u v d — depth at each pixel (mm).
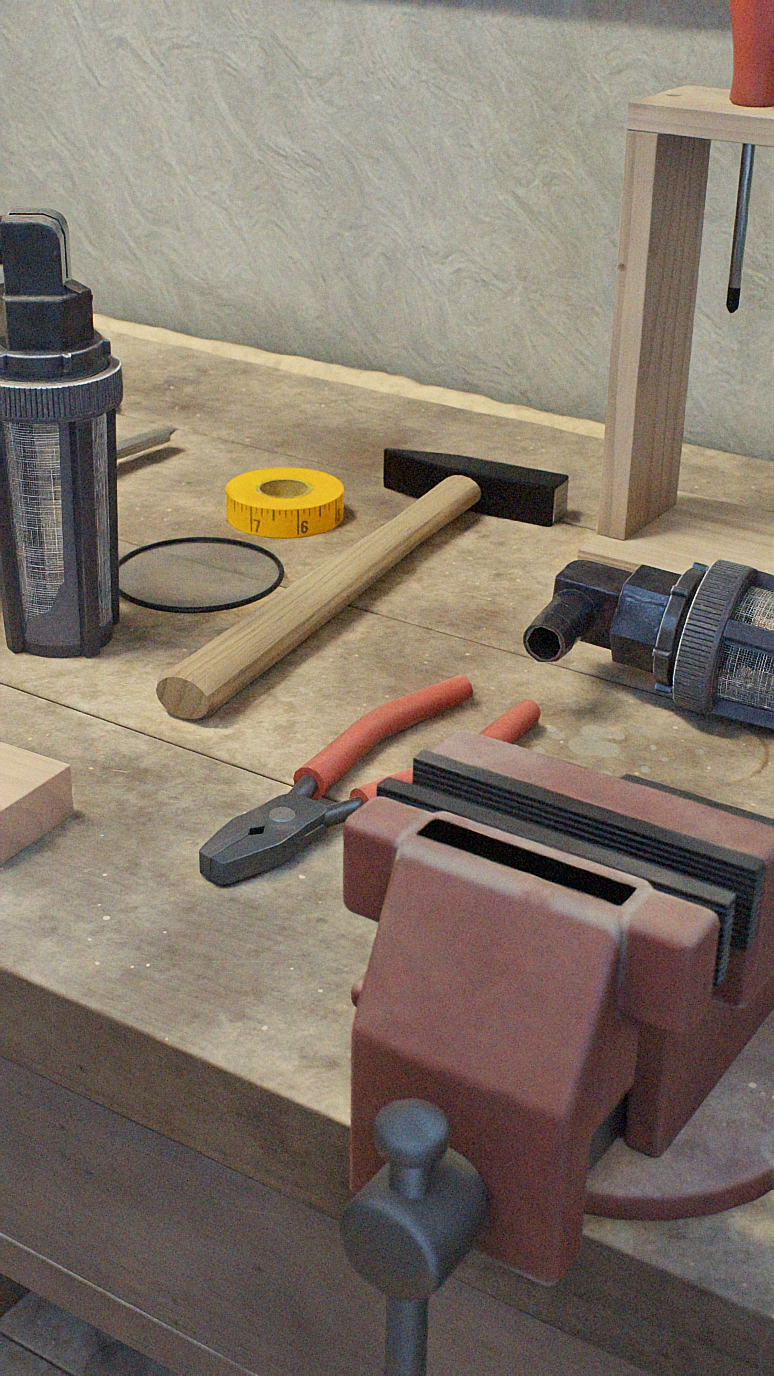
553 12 1024
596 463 1042
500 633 837
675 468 937
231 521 949
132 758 728
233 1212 654
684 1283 482
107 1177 690
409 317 1155
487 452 1057
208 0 1149
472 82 1068
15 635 806
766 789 712
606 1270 497
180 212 1226
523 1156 442
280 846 651
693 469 1035
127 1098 590
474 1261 526
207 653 764
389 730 737
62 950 610
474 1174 452
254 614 802
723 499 993
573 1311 511
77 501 771
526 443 1071
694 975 423
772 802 703
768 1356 475
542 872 443
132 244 1260
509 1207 452
